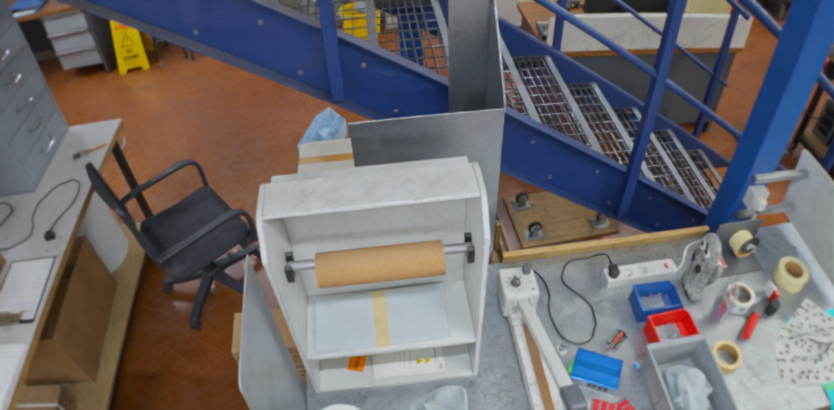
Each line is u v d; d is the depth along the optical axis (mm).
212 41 1551
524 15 3471
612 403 1508
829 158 2163
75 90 4455
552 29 3018
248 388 993
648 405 1498
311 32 1583
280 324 2252
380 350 1431
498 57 1450
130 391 2445
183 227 2547
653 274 1784
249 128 3908
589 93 2951
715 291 1772
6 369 1591
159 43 4968
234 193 3427
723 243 1854
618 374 1527
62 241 2020
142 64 4589
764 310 1700
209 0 1458
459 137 1511
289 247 1376
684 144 3317
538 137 1989
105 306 2528
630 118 3113
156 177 2585
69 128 2584
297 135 3829
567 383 1266
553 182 2164
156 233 2508
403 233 1419
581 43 3104
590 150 2037
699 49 3211
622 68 3285
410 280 1564
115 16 1407
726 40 2851
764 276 1805
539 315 1738
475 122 1481
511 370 1603
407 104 1816
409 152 1527
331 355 1421
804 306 1701
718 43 3190
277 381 1233
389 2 2371
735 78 4325
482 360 1630
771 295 1707
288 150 3715
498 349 1656
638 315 1689
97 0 1388
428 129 1478
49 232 2007
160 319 2752
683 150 3066
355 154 1507
